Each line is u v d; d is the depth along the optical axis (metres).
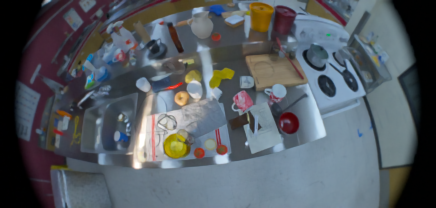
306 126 0.661
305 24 0.691
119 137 0.898
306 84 0.763
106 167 1.536
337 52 0.782
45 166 0.818
